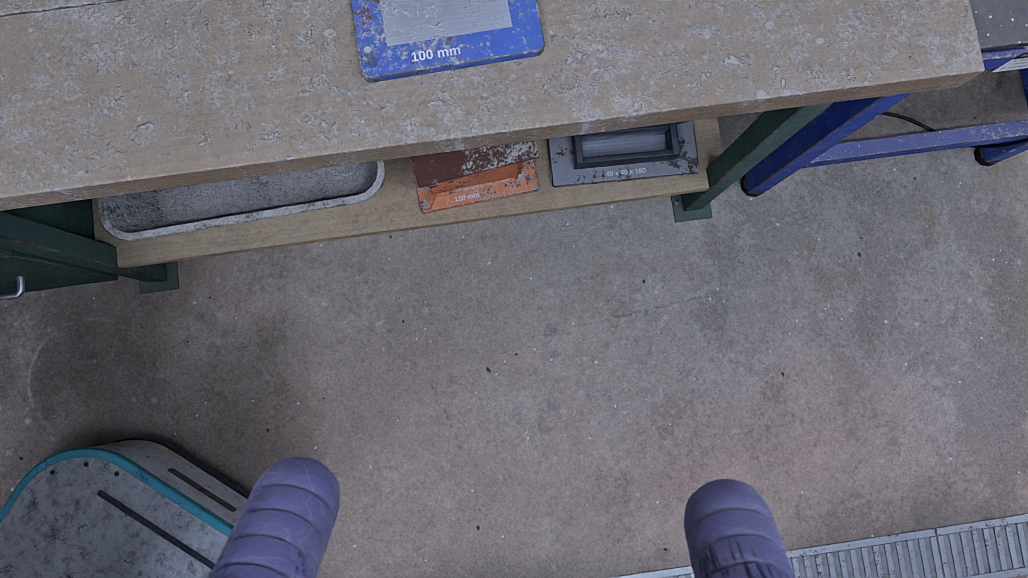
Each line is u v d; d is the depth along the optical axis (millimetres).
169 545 1178
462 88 660
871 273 1512
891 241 1520
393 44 651
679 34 669
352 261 1497
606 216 1516
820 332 1497
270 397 1465
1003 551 1451
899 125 1547
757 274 1508
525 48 653
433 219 1306
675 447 1467
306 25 664
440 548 1439
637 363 1484
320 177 1306
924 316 1504
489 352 1482
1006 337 1502
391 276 1495
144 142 650
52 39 659
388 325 1484
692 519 134
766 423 1475
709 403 1478
